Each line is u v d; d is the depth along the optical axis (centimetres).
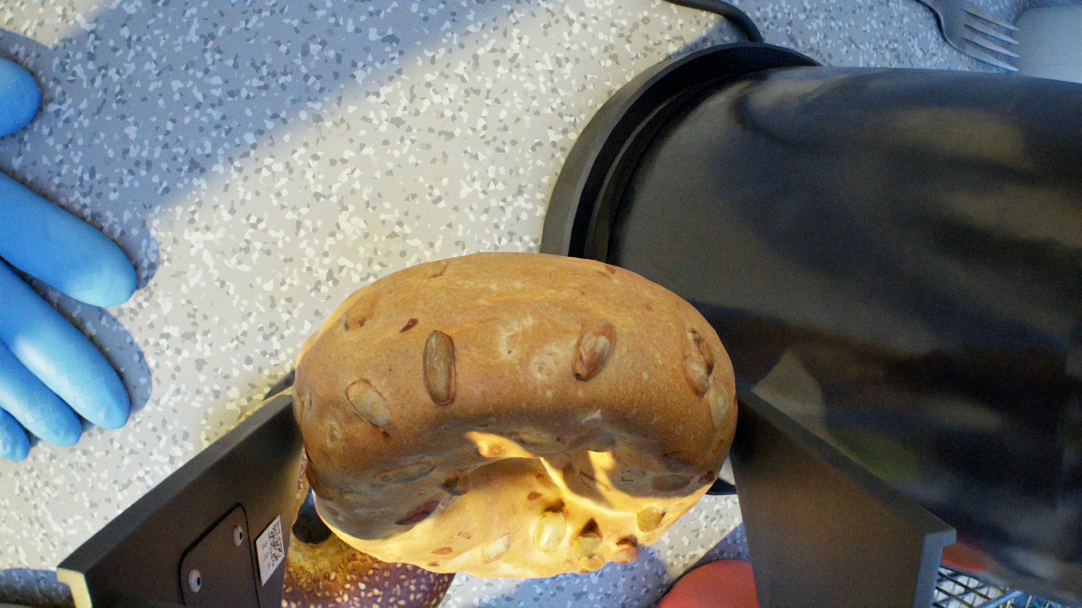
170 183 19.9
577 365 9.3
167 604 5.8
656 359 10.1
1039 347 10.3
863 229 14.3
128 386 20.1
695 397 10.5
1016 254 11.1
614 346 9.7
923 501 13.6
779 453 10.9
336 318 10.3
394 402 9.6
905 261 13.2
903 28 31.8
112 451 20.0
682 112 22.9
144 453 20.5
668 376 10.1
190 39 19.4
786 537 10.4
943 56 33.4
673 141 21.8
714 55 24.9
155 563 6.6
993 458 11.5
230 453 9.3
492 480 13.7
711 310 18.3
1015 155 12.0
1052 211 10.8
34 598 18.6
